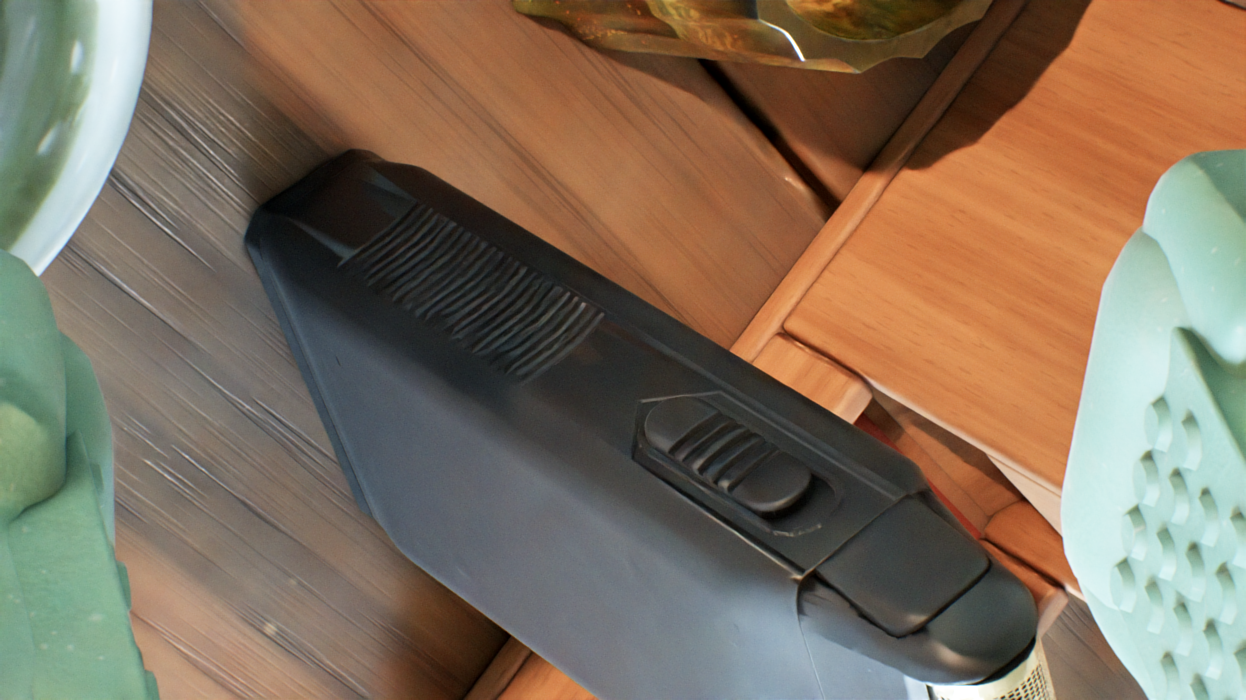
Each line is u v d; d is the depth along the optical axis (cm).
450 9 50.6
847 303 56.3
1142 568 20.4
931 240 56.1
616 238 54.6
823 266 57.1
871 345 55.6
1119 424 20.2
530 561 47.2
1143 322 19.8
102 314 48.7
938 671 40.1
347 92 50.0
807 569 41.1
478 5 50.9
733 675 43.5
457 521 48.7
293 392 51.6
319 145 50.0
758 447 42.8
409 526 50.7
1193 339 19.5
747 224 56.4
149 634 51.7
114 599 17.1
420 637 55.3
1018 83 56.8
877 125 57.4
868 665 40.9
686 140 54.7
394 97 50.5
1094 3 56.8
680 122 54.5
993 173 56.1
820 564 41.1
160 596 51.5
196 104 48.3
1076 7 56.9
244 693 53.4
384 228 48.4
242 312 50.3
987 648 40.1
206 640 52.4
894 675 40.6
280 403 51.5
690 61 54.3
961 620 40.2
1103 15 56.5
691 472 42.9
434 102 51.1
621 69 53.2
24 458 17.5
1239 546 18.7
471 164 52.0
